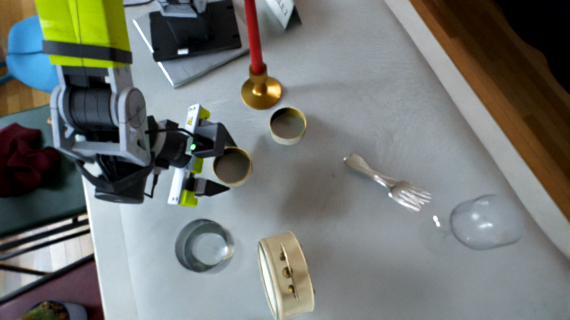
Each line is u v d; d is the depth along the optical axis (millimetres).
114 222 520
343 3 688
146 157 378
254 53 491
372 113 592
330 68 630
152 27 642
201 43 626
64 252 1217
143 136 367
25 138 869
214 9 659
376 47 643
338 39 656
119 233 513
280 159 559
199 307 467
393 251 500
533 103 1455
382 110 593
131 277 488
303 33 663
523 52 1562
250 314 467
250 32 452
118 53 314
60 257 1210
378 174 537
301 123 585
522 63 1537
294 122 586
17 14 1659
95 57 305
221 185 512
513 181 544
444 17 1646
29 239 826
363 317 463
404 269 489
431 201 529
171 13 570
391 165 554
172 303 467
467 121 587
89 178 356
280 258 389
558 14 1360
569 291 469
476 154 554
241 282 484
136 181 373
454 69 630
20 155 830
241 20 660
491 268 485
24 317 608
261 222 518
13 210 820
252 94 597
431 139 567
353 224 516
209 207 526
